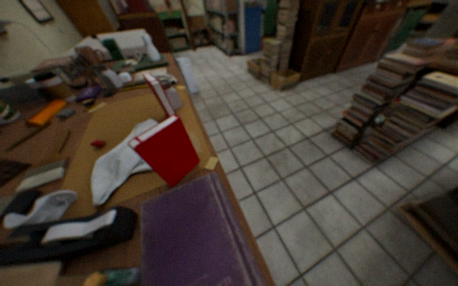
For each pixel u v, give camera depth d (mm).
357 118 1223
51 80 522
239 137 1570
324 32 1916
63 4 1234
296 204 1064
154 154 235
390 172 1210
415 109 880
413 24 2549
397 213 995
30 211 287
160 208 244
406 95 910
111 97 599
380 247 872
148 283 181
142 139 213
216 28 3601
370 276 788
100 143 388
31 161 376
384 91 1004
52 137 439
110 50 835
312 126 1644
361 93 1129
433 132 1503
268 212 1034
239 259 195
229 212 237
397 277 781
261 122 1730
